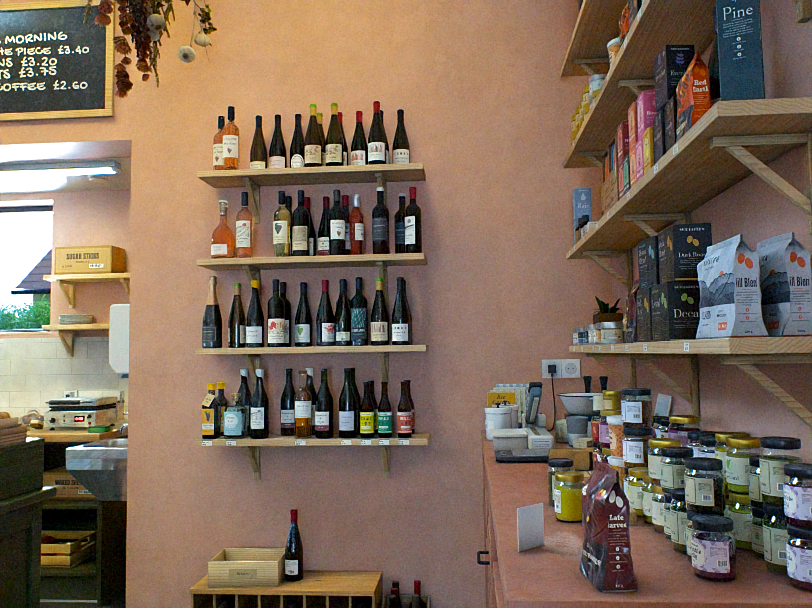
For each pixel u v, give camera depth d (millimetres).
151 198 3438
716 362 1884
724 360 1292
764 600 1005
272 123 3415
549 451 2147
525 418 2779
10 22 3550
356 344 3305
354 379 3294
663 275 1706
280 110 3417
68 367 4442
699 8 1673
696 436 1496
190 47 2943
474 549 3195
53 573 3812
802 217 1384
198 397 3348
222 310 3369
